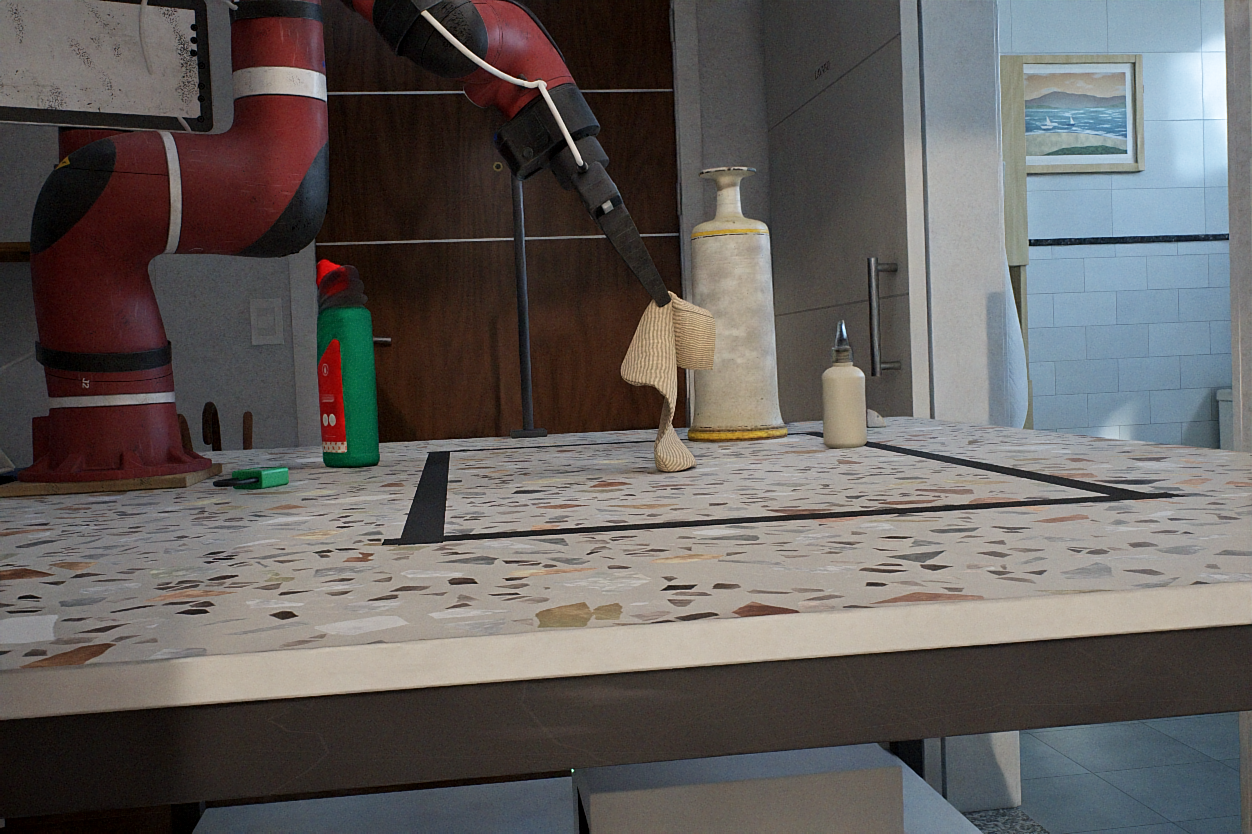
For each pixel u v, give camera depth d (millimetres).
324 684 530
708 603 588
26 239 3177
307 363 3283
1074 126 3586
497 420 3378
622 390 3427
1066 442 1461
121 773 530
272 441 3289
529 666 542
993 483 1054
